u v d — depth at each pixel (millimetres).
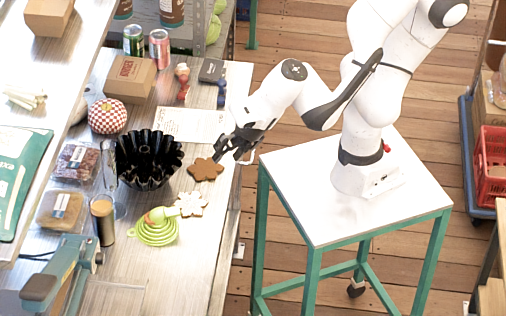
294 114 4138
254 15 4339
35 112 2013
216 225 2442
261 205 2813
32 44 2190
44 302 1939
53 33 2200
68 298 2165
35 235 2389
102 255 2277
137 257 2350
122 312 2160
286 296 3389
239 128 2258
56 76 2106
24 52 2166
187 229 2427
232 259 3506
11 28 2233
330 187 2616
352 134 2470
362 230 2501
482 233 3659
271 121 2212
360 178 2552
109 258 2344
